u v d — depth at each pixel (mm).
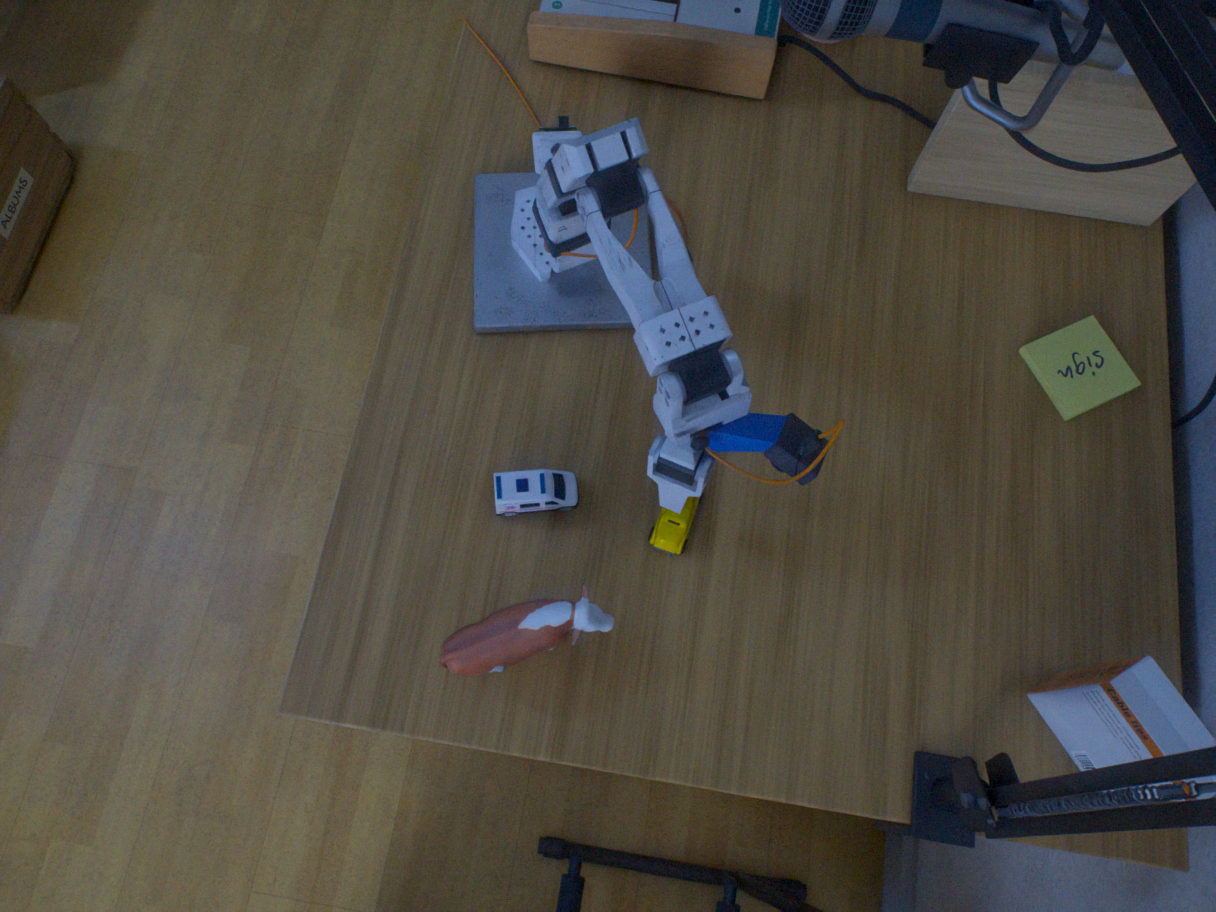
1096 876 820
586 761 679
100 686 1409
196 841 1339
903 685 700
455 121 864
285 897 1316
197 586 1461
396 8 1846
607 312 785
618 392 776
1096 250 827
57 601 1450
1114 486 754
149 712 1397
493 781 1371
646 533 736
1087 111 716
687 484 628
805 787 675
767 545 734
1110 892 795
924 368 787
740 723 689
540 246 788
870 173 851
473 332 793
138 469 1523
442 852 1338
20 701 1400
